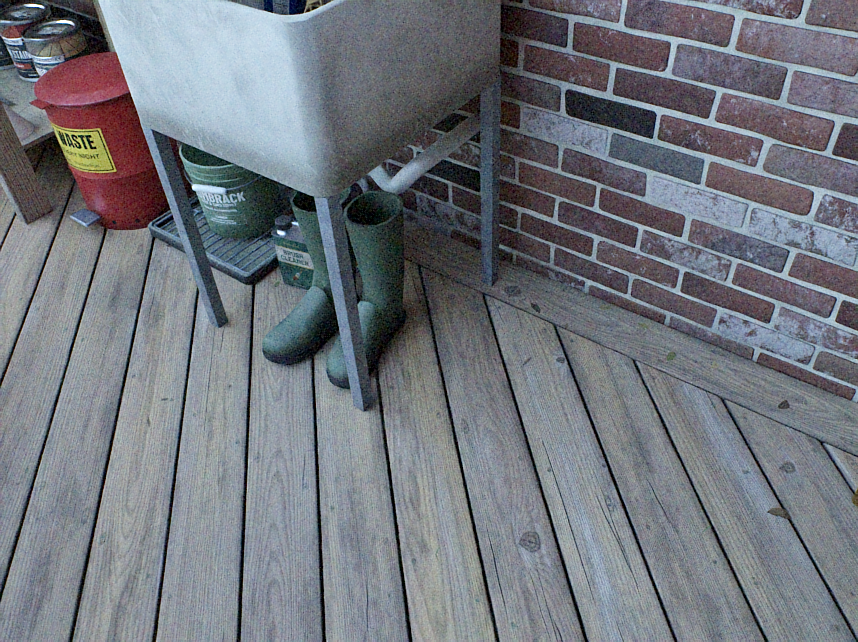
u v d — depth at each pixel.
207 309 1.825
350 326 1.462
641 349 1.734
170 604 1.337
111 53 2.084
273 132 1.222
